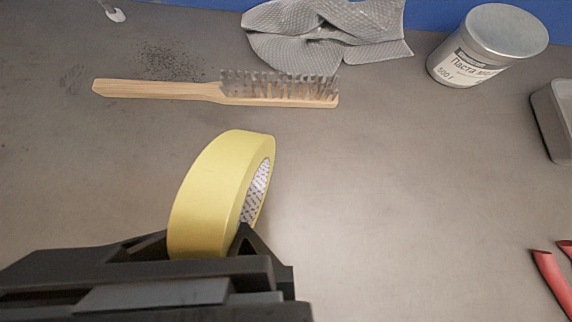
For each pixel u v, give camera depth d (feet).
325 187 0.679
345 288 0.604
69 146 0.649
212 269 0.193
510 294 0.636
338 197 0.674
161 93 0.675
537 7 0.765
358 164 0.709
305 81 0.641
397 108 0.782
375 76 0.813
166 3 0.818
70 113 0.677
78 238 0.584
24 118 0.661
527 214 0.710
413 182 0.708
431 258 0.646
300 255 0.618
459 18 0.825
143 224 0.607
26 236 0.575
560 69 0.901
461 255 0.655
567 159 0.714
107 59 0.740
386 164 0.718
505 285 0.642
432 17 0.826
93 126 0.672
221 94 0.685
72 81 0.707
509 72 0.873
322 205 0.663
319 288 0.598
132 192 0.628
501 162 0.756
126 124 0.682
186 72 0.751
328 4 0.691
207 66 0.765
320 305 0.587
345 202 0.671
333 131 0.735
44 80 0.700
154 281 0.188
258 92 0.656
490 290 0.634
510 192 0.727
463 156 0.750
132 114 0.693
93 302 0.171
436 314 0.605
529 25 0.661
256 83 0.648
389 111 0.776
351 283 0.609
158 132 0.684
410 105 0.790
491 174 0.739
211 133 0.697
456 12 0.800
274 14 0.784
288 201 0.657
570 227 0.710
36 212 0.593
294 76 0.777
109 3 0.730
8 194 0.599
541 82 0.872
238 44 0.802
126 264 0.202
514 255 0.669
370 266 0.625
